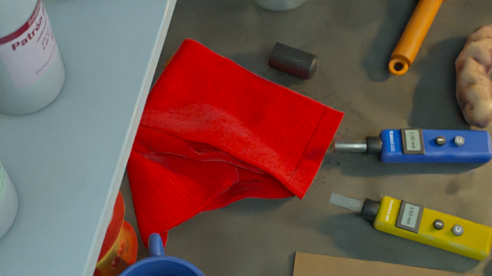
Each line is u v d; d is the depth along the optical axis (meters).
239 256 0.898
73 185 0.509
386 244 0.905
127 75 0.545
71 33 0.560
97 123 0.528
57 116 0.531
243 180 0.933
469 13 1.044
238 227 0.913
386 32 1.031
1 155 0.518
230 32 1.030
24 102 0.517
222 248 0.902
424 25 1.008
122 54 0.552
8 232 0.495
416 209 0.894
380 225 0.893
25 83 0.501
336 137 0.964
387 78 1.000
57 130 0.526
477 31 0.991
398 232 0.893
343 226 0.914
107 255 0.794
